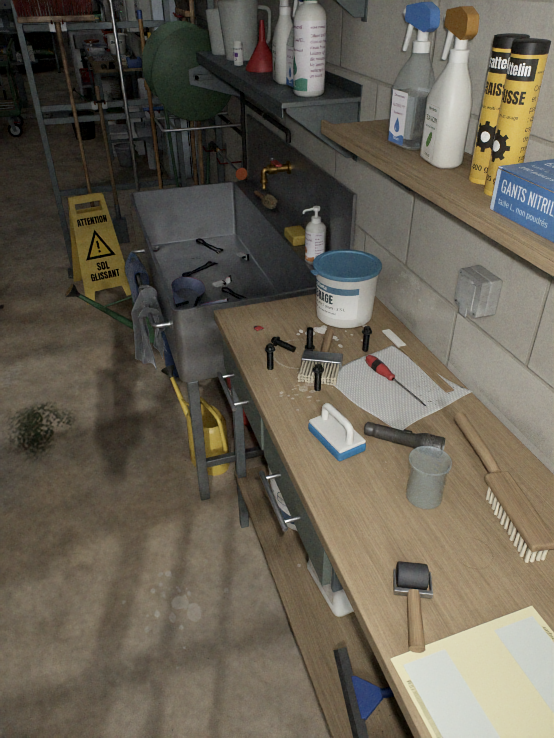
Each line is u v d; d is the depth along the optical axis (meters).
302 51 1.614
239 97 2.864
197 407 2.067
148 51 2.913
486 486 1.148
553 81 1.013
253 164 2.803
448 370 1.470
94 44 7.514
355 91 1.698
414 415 1.326
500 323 1.267
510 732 0.786
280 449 1.247
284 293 1.925
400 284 1.662
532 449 1.242
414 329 1.632
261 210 2.561
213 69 2.283
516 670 0.852
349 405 1.360
